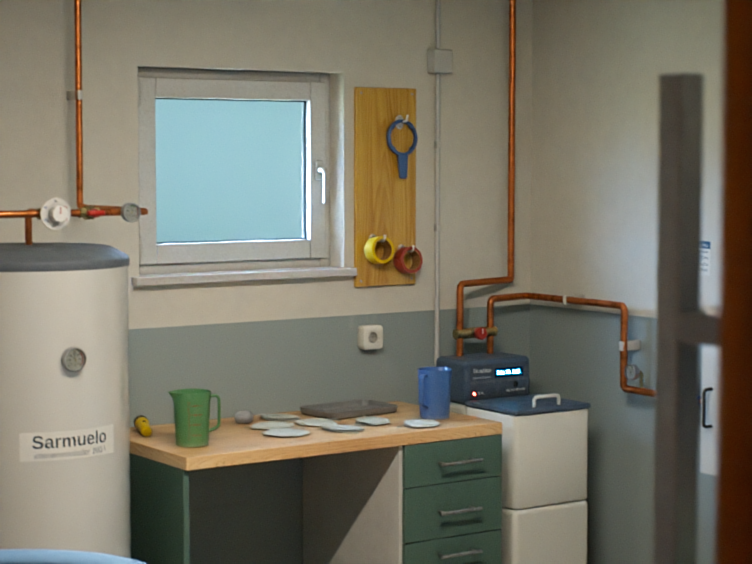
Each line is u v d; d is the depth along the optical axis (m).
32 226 5.438
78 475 4.872
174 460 5.176
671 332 1.697
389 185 6.188
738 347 1.233
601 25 6.230
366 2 6.106
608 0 6.195
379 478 5.678
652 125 6.039
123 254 5.042
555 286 6.494
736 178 1.228
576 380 6.419
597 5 6.243
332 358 6.115
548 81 6.479
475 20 6.386
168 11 5.664
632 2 6.095
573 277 6.409
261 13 5.864
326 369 6.104
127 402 5.066
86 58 5.508
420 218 6.298
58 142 5.471
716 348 5.551
